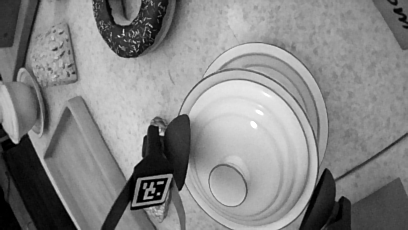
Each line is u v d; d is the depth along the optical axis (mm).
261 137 130
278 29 182
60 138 376
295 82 175
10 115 322
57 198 1290
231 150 139
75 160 372
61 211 1275
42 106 365
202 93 156
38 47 283
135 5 236
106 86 290
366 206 172
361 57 157
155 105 260
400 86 147
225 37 204
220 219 176
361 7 147
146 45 209
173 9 204
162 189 111
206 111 147
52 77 290
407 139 154
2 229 1864
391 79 150
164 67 241
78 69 309
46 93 373
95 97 306
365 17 148
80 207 412
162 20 200
